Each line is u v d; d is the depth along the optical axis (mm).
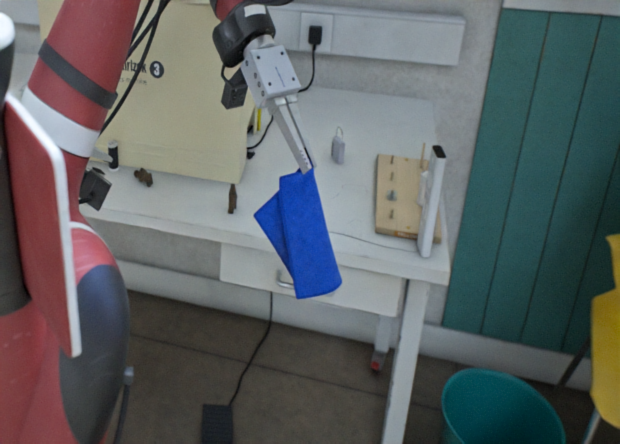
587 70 1634
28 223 551
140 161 1524
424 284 1278
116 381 673
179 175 1501
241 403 1982
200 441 1883
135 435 1908
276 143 1595
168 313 2297
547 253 1844
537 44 1648
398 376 1380
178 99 1429
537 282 1886
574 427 1868
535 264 1867
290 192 1094
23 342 629
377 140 1586
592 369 1380
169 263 2311
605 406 1318
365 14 1727
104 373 659
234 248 1363
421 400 1963
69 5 789
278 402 1979
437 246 1265
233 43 1147
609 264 1799
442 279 1217
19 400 647
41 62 804
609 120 1660
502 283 1922
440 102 1790
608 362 1400
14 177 559
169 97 1435
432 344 2072
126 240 2335
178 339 2198
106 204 1422
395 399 1405
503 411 1645
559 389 1778
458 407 1662
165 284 2335
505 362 2012
